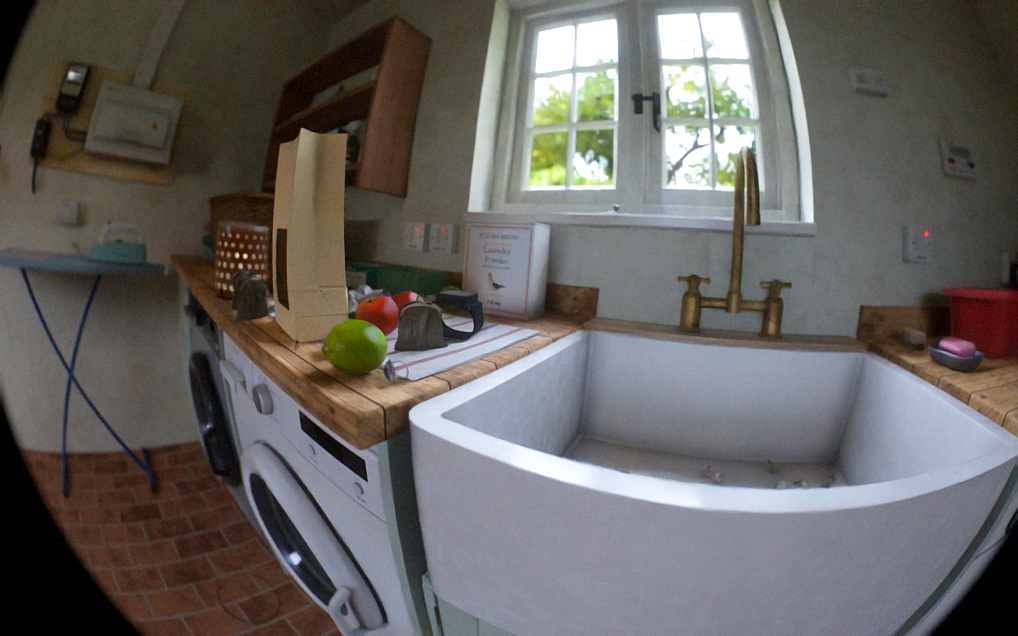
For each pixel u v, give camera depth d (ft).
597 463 1.812
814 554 0.354
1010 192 0.828
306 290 1.242
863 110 1.774
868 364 1.314
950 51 1.136
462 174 3.354
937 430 0.524
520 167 3.633
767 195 2.563
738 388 1.783
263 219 2.429
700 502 0.518
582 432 2.187
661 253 2.502
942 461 0.409
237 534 1.831
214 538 1.556
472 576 0.724
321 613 1.370
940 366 0.801
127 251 2.003
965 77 1.073
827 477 1.215
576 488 0.615
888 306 1.617
